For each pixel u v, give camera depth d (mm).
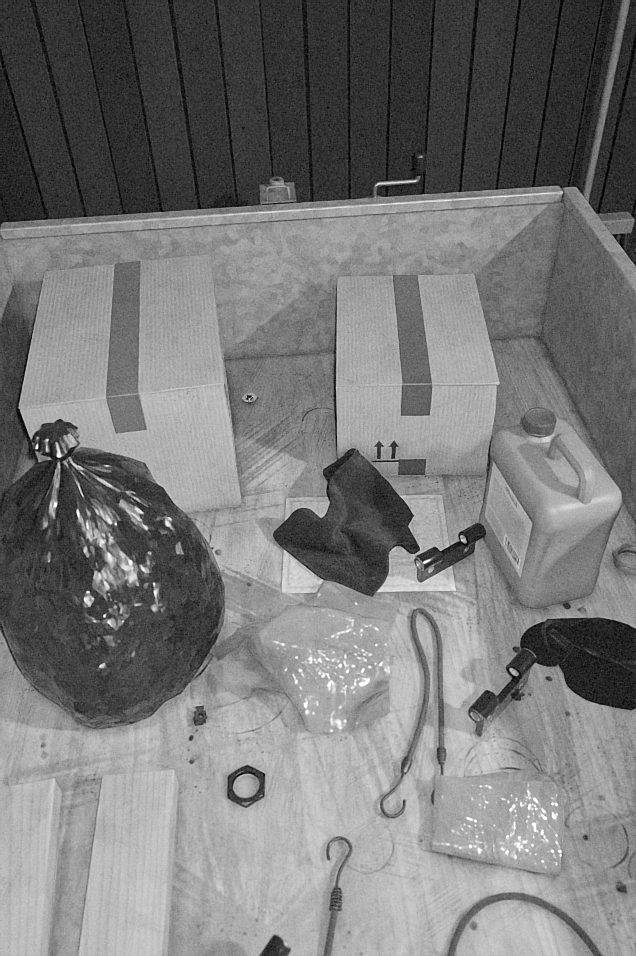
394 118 2382
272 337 1649
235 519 1338
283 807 982
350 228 1498
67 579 944
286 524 1275
